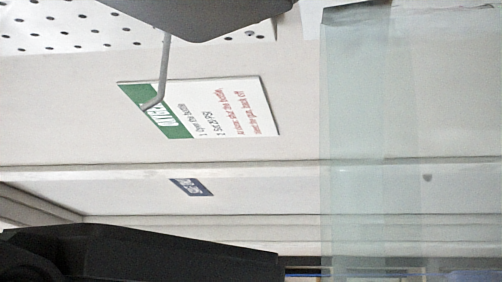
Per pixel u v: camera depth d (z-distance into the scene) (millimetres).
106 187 1548
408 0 455
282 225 1881
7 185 1538
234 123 762
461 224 1795
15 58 593
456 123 754
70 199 1716
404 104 693
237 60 586
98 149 907
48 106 726
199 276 90
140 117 759
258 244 1885
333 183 1447
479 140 821
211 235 1910
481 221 1776
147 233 86
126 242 82
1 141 877
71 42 514
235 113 726
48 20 477
